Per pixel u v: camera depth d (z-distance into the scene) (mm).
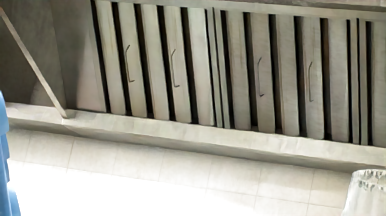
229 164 3914
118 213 4020
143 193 4006
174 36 3644
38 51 3761
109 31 3745
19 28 3631
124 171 4059
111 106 3903
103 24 3740
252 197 3848
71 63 3885
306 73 3507
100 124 3915
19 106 4060
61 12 3795
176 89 3747
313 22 3406
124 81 3870
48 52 3824
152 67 3743
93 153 4127
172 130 3804
